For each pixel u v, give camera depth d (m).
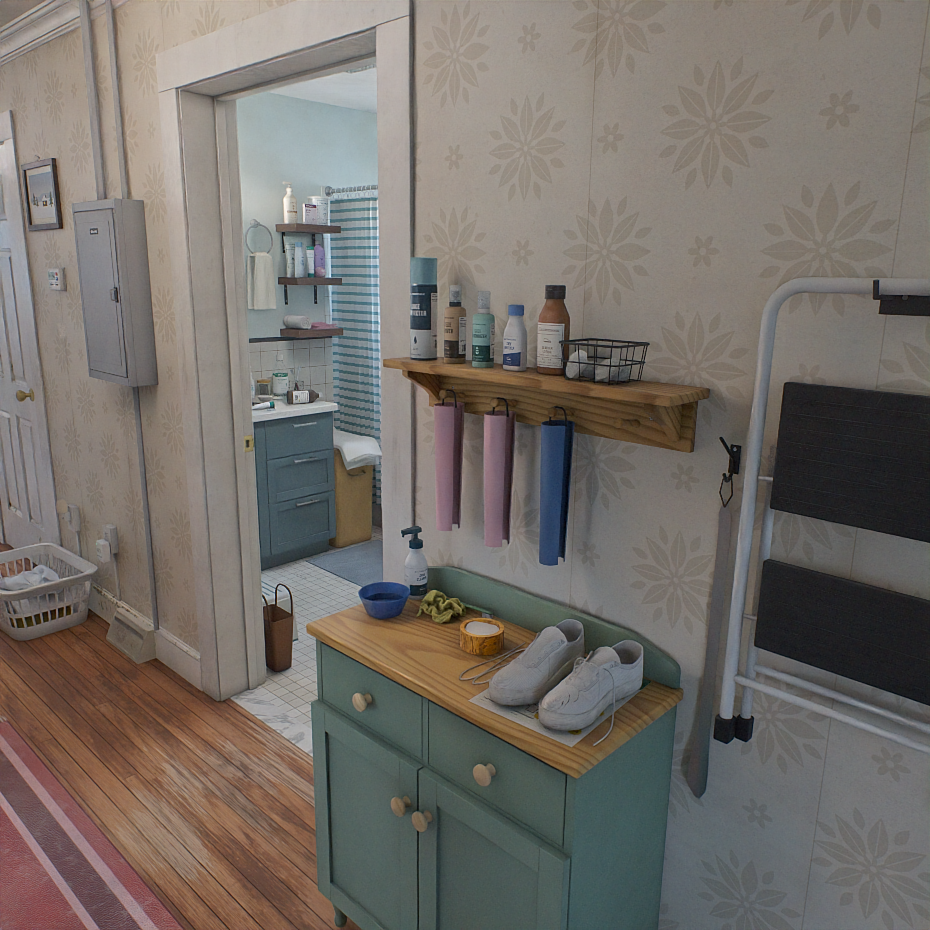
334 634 1.648
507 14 1.502
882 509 1.119
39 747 2.559
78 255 2.837
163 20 2.362
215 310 2.567
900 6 1.060
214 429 2.639
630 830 1.418
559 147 1.470
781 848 1.389
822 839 1.333
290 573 4.053
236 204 2.556
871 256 1.135
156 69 2.412
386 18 1.705
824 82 1.140
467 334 1.710
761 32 1.189
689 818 1.515
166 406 2.766
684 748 1.496
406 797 1.533
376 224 4.237
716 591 1.379
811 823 1.342
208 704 2.825
